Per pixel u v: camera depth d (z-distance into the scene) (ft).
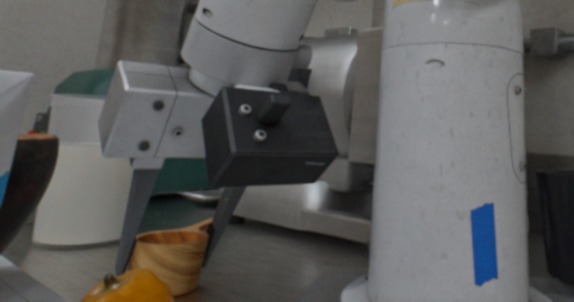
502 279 0.810
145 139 0.974
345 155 1.786
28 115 2.952
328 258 1.465
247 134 0.823
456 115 0.861
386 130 0.925
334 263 1.413
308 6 1.061
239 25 0.982
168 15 2.631
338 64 1.802
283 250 1.537
